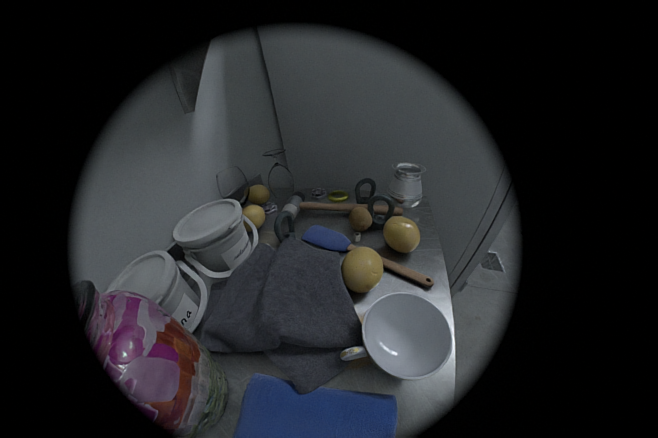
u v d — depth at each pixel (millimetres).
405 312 206
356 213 357
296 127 647
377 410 137
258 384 182
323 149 673
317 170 749
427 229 344
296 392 170
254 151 599
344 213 439
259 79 525
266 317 201
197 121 375
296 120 626
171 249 367
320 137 642
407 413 140
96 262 237
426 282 246
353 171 688
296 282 248
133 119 244
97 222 232
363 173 677
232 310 266
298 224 438
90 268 227
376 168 640
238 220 294
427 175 569
